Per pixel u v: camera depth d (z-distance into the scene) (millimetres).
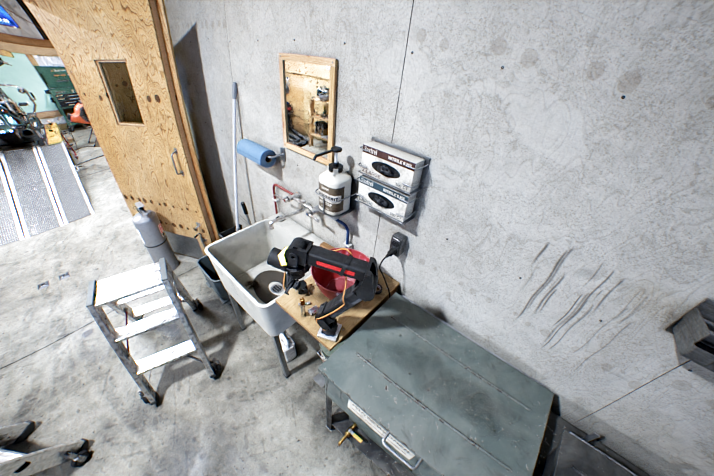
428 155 927
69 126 5102
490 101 717
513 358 1081
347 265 780
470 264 1019
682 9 404
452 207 960
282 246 1736
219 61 1482
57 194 2882
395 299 1237
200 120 2023
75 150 4359
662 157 511
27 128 3083
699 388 639
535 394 920
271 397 1618
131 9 1199
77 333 1709
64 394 1384
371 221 1270
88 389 1435
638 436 825
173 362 1691
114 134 1754
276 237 1741
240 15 1185
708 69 413
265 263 1824
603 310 753
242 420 1483
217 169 2216
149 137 1719
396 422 820
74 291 1989
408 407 861
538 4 532
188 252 2454
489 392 921
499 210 850
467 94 748
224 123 1776
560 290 826
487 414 856
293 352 1792
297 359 1848
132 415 1380
